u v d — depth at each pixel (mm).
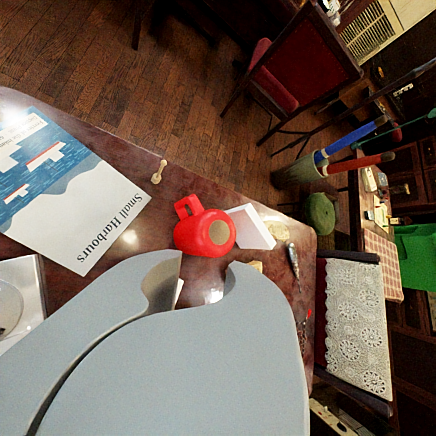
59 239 315
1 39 818
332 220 1188
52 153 331
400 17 1457
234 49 1662
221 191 522
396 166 2275
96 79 997
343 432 1042
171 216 433
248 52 1746
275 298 69
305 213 1145
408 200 2071
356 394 530
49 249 306
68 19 977
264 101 1252
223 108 1459
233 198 541
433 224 1528
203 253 308
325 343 606
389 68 2037
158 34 1260
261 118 1690
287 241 632
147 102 1129
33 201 307
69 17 981
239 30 1577
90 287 57
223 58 1565
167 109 1195
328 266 695
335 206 1741
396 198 2174
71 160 344
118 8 1139
